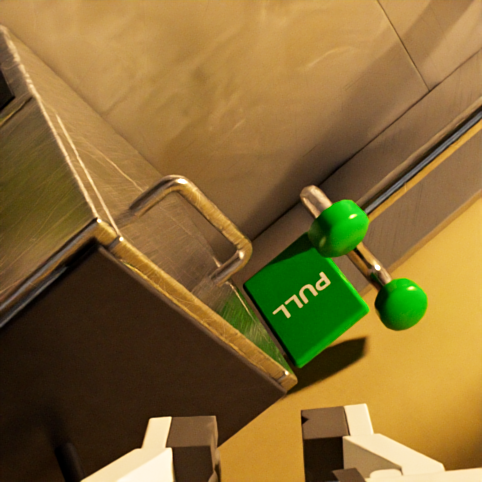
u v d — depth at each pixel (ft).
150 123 1.792
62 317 1.097
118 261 1.084
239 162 1.963
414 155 1.695
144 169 1.671
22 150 1.208
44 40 1.569
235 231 1.369
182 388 1.291
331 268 1.680
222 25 1.715
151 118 1.785
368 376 1.816
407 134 2.046
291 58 1.840
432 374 1.740
